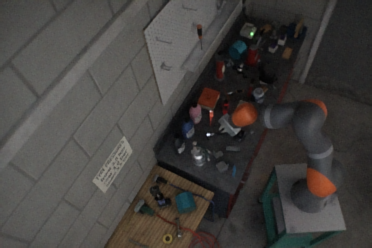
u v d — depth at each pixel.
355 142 2.986
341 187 2.764
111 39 1.148
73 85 1.100
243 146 2.099
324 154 1.431
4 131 0.895
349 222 2.595
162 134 2.099
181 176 2.231
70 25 0.973
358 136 3.017
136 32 1.336
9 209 1.035
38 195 1.152
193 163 2.058
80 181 1.389
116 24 1.140
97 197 1.600
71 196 1.367
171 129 2.183
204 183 2.089
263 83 2.357
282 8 2.776
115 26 1.139
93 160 1.424
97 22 1.084
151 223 1.981
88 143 1.331
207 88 2.318
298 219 1.834
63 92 1.023
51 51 0.943
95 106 1.277
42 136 1.053
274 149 3.037
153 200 2.062
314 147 1.400
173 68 1.793
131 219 1.982
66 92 1.036
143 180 2.123
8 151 0.899
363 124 3.082
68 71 1.012
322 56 2.989
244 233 2.642
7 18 0.765
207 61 2.392
